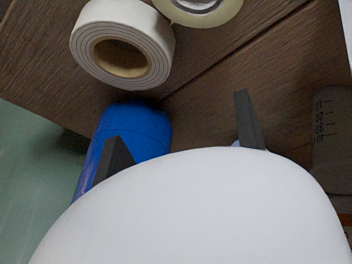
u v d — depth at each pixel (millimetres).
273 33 228
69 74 284
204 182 61
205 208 57
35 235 391
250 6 213
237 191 60
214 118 312
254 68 256
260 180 63
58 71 282
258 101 286
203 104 297
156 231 55
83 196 71
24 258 376
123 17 205
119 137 102
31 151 443
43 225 400
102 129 271
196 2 193
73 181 436
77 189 249
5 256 372
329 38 226
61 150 455
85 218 63
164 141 281
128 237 55
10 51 269
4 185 413
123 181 67
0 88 310
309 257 54
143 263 51
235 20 222
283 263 51
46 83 297
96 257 55
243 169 65
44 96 312
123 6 210
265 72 258
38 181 423
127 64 247
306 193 65
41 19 239
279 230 56
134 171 68
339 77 254
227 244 52
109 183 68
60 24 241
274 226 56
